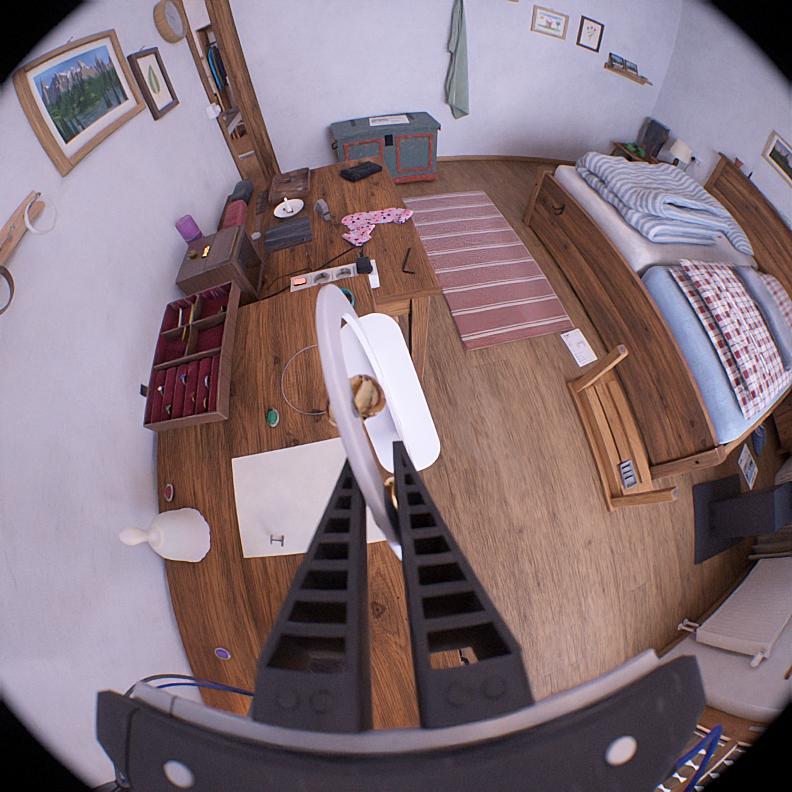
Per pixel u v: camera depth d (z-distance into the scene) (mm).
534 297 1585
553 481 1219
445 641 53
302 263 744
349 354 237
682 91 908
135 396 450
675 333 953
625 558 1042
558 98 1575
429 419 245
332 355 91
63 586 171
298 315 555
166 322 441
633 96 1344
